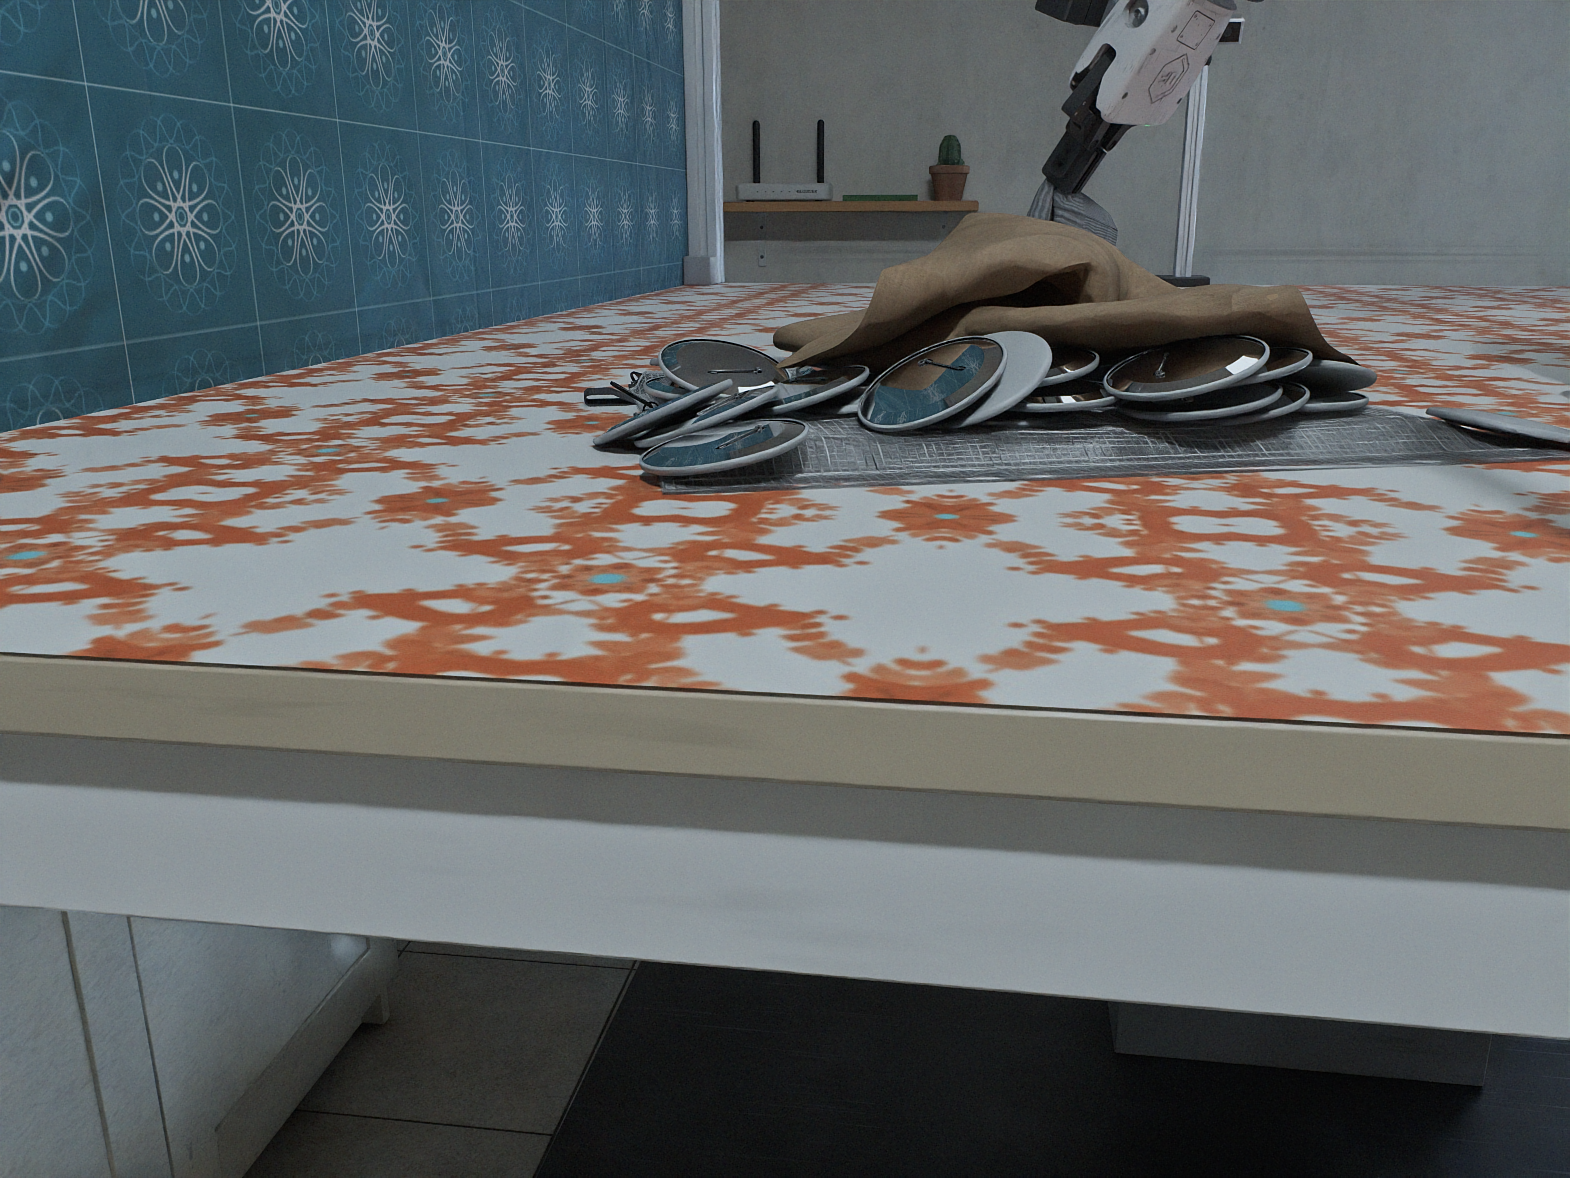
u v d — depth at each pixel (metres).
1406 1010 0.244
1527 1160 1.057
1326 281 2.547
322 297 0.768
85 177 0.566
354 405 0.597
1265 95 2.468
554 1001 1.677
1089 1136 1.087
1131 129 2.519
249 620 0.278
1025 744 0.230
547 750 0.245
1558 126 2.412
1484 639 0.262
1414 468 0.439
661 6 1.489
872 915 0.256
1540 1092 1.139
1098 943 0.250
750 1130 1.095
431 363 0.769
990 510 0.379
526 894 0.267
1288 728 0.222
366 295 0.822
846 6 2.529
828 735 0.235
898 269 0.490
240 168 0.680
